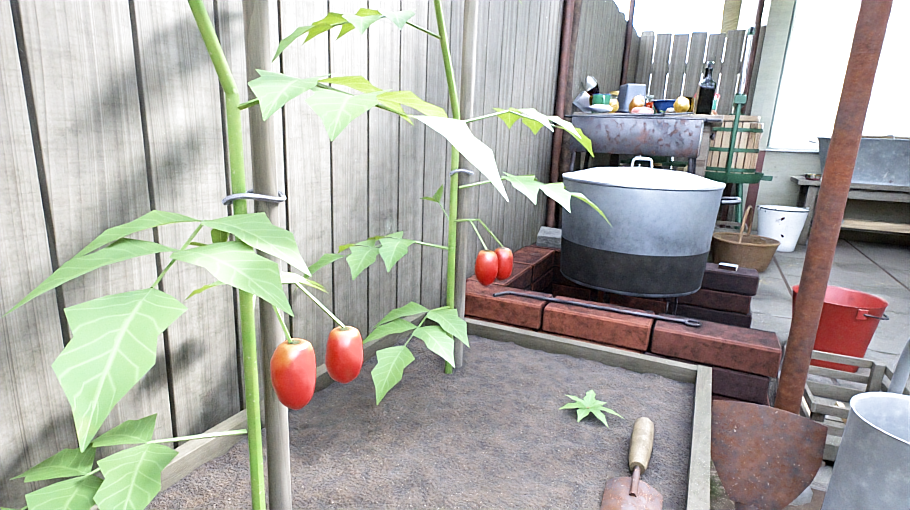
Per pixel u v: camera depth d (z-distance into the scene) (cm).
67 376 28.2
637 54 420.4
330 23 77.0
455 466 76.9
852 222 344.3
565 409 94.2
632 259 139.6
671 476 76.6
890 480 74.8
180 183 73.7
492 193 180.9
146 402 73.9
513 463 78.0
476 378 104.0
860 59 87.0
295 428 85.6
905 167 322.8
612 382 104.3
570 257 153.0
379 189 118.3
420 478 73.7
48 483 63.9
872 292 248.7
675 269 140.0
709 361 117.9
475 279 154.7
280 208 91.6
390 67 115.4
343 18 75.8
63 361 28.6
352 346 57.5
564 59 225.6
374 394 96.9
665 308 185.4
